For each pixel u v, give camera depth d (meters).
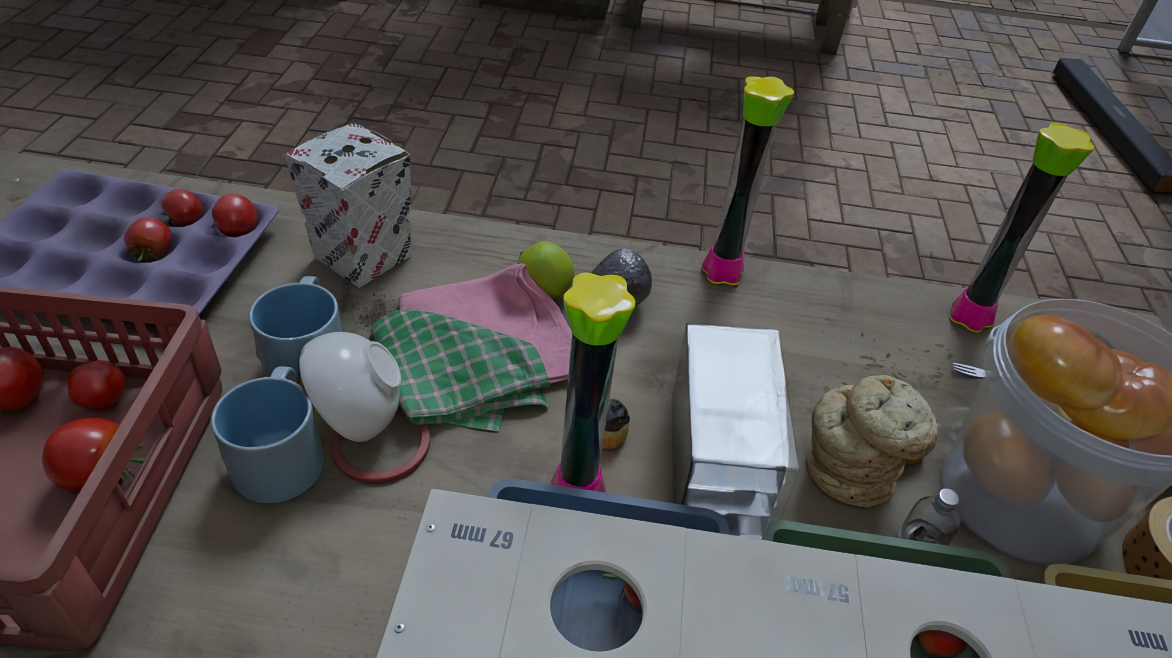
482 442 0.878
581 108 3.012
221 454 0.774
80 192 1.107
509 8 3.566
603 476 0.859
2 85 2.826
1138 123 3.096
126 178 1.155
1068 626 0.611
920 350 1.031
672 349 0.999
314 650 0.708
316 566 0.763
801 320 1.053
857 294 1.098
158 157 2.600
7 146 2.581
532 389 0.908
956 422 0.950
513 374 0.908
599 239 1.139
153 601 0.727
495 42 3.332
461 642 0.568
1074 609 0.622
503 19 3.486
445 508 0.642
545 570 0.611
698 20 3.628
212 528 0.782
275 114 2.829
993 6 3.999
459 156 2.732
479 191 2.603
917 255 2.543
